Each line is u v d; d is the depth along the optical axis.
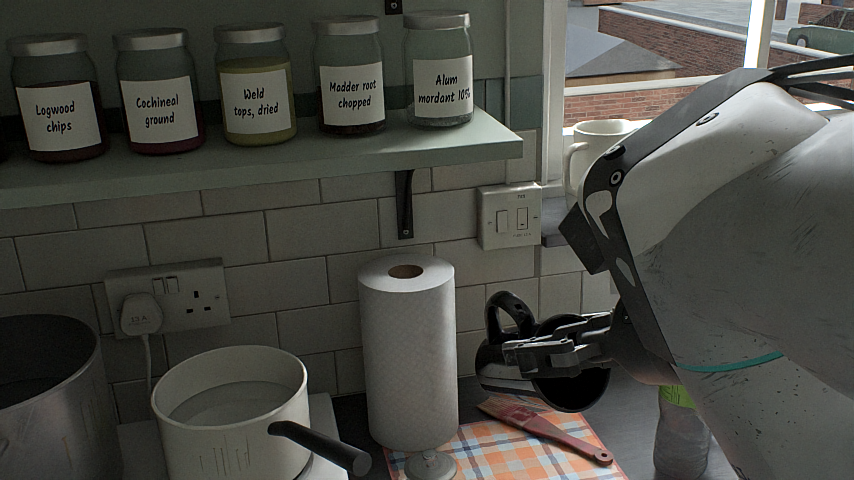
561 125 1.269
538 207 1.088
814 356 0.251
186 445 0.803
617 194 0.323
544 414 1.103
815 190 0.244
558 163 1.293
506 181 1.086
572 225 0.573
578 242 0.571
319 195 1.048
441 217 1.099
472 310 1.165
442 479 0.972
